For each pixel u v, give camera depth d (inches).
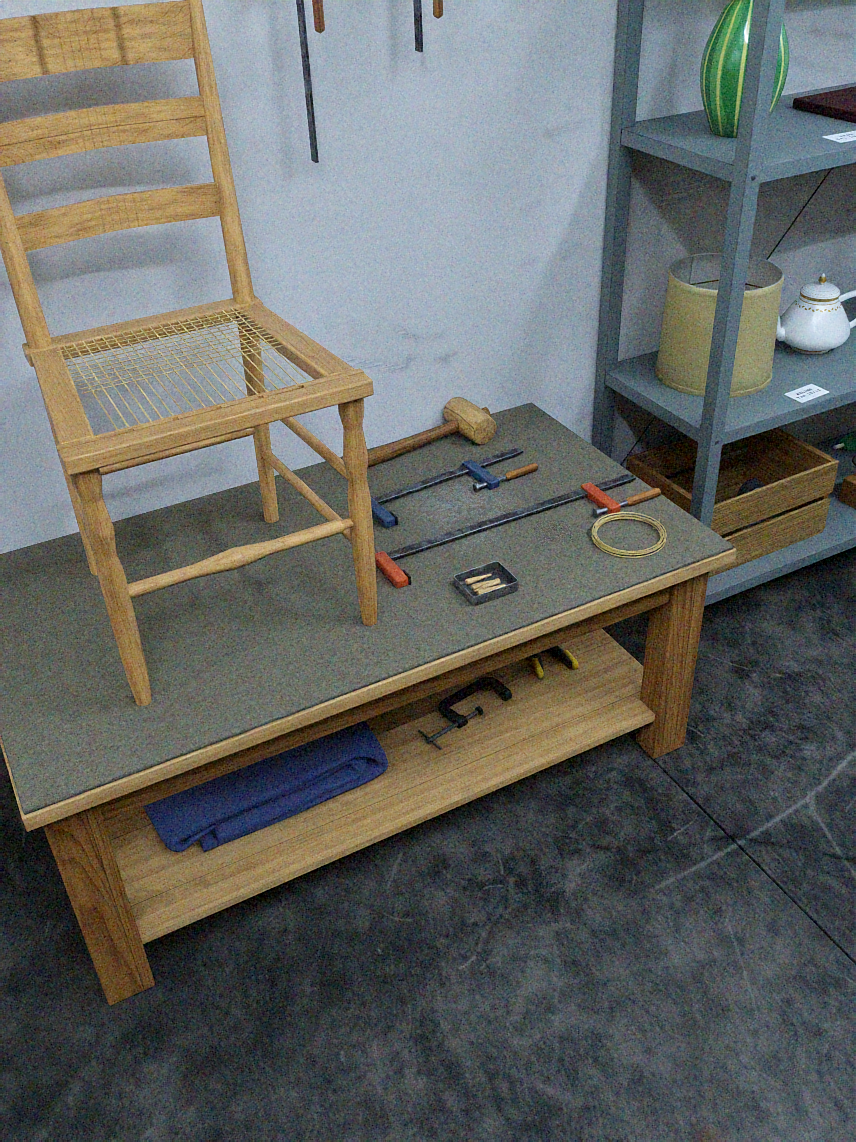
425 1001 69.17
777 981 69.43
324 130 72.83
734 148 76.46
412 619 68.83
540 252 86.35
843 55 90.94
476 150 79.04
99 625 69.50
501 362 90.11
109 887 64.18
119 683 64.73
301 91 70.77
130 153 67.64
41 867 79.21
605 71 80.83
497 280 85.74
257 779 75.73
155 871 72.74
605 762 85.85
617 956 71.36
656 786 83.57
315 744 77.54
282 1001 69.53
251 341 69.62
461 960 71.54
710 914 73.79
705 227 93.29
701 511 87.92
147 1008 69.47
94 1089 65.14
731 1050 65.72
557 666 88.60
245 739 61.31
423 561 74.12
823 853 77.70
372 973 70.98
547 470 83.68
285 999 69.64
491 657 70.88
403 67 73.24
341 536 77.06
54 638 68.55
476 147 78.91
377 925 74.03
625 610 75.15
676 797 82.57
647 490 80.71
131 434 54.00
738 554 96.73
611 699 85.10
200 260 73.30
